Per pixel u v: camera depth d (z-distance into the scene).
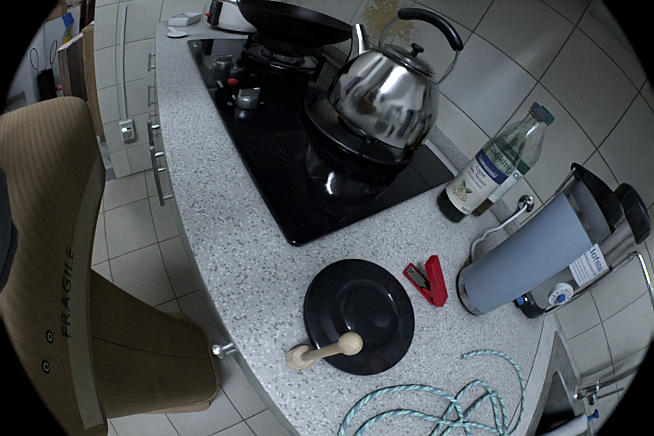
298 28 0.395
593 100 0.231
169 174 0.242
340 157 0.365
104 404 0.103
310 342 0.193
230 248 0.223
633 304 0.187
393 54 0.302
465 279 0.292
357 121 0.341
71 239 0.105
